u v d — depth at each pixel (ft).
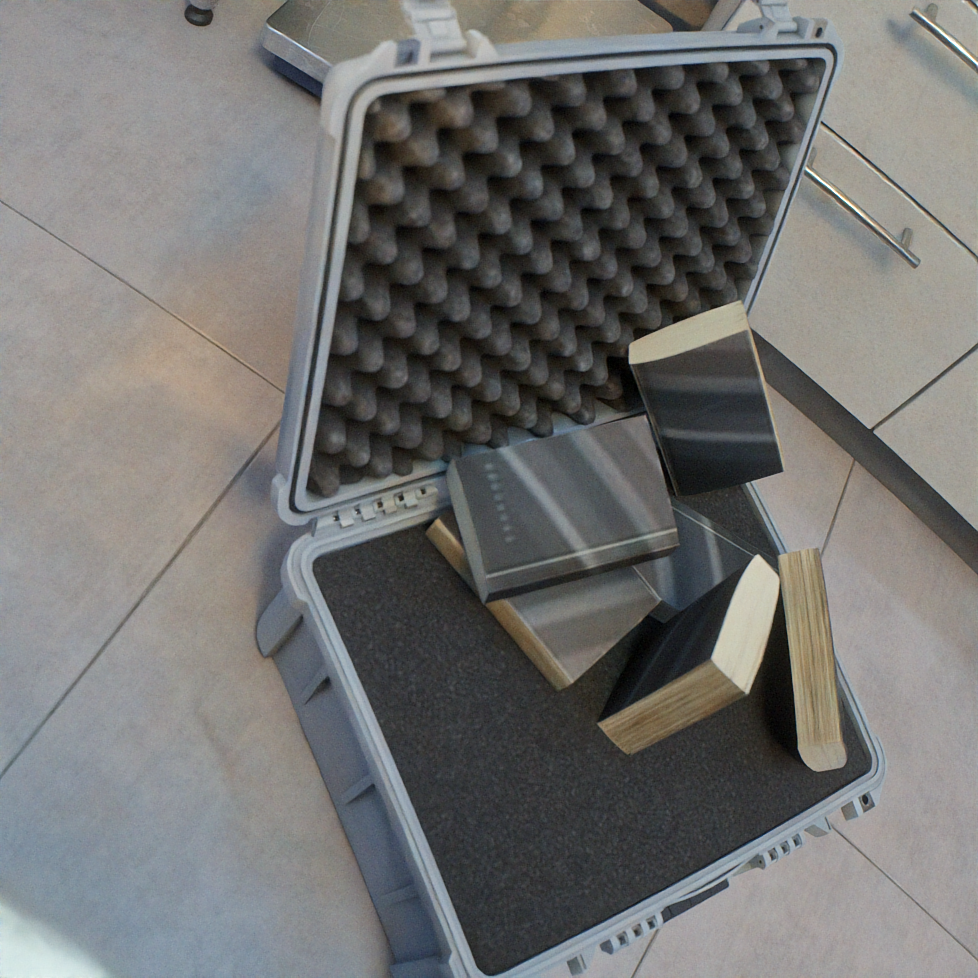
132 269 4.166
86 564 3.770
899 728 3.865
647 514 3.009
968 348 3.323
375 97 2.327
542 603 3.132
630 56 2.435
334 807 3.579
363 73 2.254
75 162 4.314
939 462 3.739
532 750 3.156
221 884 3.471
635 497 3.013
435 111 2.425
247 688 3.682
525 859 3.051
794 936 3.556
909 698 3.913
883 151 3.068
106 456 3.904
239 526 3.864
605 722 3.164
